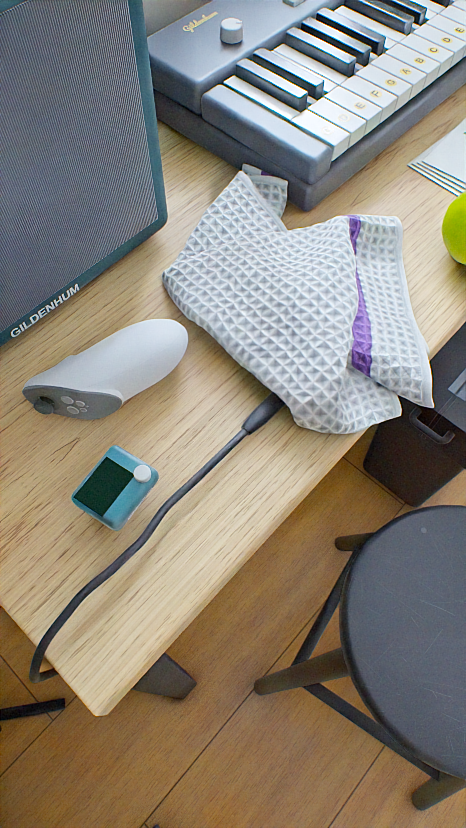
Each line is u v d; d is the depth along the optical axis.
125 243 0.458
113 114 0.366
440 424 0.857
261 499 0.384
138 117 0.383
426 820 0.905
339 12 0.566
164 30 0.535
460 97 0.596
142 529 0.374
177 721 0.969
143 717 0.971
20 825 0.899
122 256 0.467
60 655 0.337
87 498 0.356
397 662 0.604
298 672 0.796
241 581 1.080
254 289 0.426
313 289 0.414
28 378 0.429
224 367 0.434
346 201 0.521
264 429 0.409
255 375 0.406
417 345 0.421
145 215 0.452
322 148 0.465
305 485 0.390
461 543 0.665
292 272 0.430
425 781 0.929
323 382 0.385
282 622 1.045
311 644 0.875
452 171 0.529
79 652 0.338
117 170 0.399
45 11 0.292
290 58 0.529
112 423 0.411
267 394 0.423
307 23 0.538
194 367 0.434
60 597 0.353
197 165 0.543
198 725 0.966
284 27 0.540
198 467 0.395
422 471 1.010
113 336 0.405
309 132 0.480
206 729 0.963
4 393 0.423
